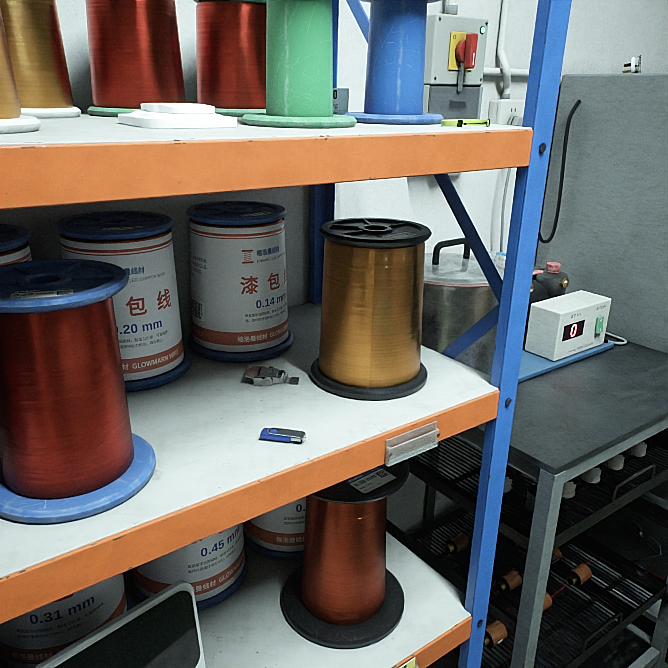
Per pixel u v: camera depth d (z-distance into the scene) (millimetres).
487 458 1015
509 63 1485
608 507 1248
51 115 786
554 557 1145
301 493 777
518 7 1449
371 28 851
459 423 928
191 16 1029
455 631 1099
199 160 574
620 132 1499
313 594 1079
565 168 1627
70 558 617
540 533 1091
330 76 763
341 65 1220
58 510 651
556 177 1652
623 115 1486
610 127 1515
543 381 1349
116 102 851
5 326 606
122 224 910
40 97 779
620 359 1469
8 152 483
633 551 1988
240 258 989
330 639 1047
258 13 914
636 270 1533
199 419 860
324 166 655
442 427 907
